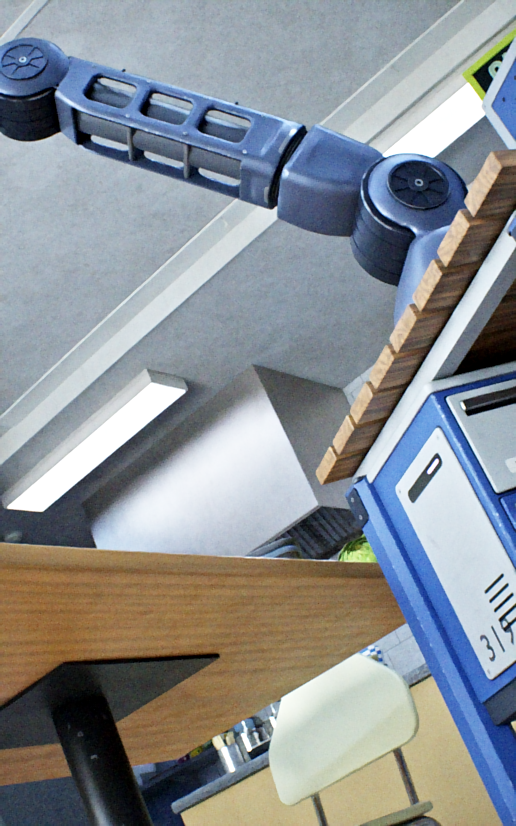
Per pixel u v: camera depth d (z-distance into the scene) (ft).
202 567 3.715
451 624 3.899
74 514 21.076
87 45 11.818
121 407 17.686
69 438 18.308
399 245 4.224
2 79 4.474
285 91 13.790
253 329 17.770
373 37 13.524
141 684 4.536
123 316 16.674
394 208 4.170
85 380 17.288
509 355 4.038
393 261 4.320
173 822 21.943
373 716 6.067
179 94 4.486
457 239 3.182
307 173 4.290
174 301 16.363
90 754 4.274
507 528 3.481
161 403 18.111
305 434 18.656
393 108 14.456
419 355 3.725
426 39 13.874
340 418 20.131
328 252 16.676
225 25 12.382
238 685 5.325
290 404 18.908
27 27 11.248
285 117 14.236
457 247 3.197
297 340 18.668
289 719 6.558
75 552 3.267
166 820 22.062
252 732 12.423
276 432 18.214
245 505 18.384
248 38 12.711
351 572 4.474
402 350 3.639
